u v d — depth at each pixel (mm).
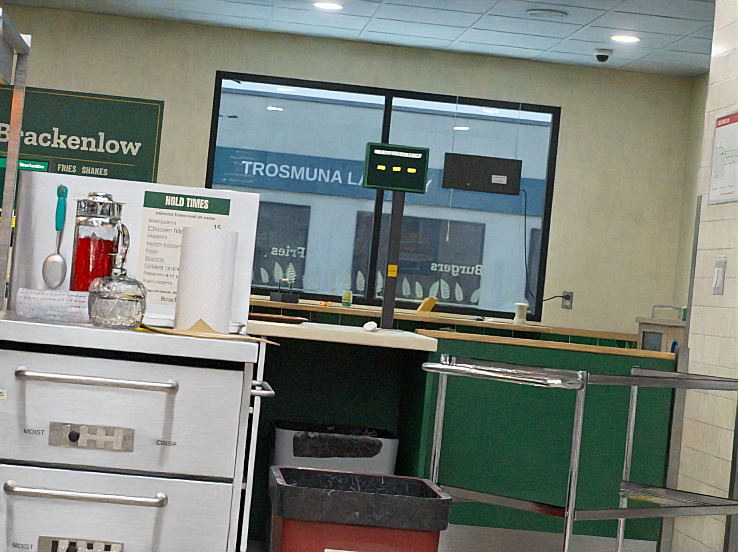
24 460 3691
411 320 12608
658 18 10417
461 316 12649
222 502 3727
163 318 4173
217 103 12544
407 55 12620
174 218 4483
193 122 12479
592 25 10896
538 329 12333
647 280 12775
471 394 6513
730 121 6345
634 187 12769
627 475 5059
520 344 6527
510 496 4589
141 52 12447
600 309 12742
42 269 4418
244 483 5812
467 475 6511
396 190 6425
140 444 3712
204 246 4060
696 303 6560
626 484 5049
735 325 6072
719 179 6410
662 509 4454
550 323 12708
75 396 3700
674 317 12701
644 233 12774
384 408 6488
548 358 6540
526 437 6531
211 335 3814
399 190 6423
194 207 4488
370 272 12640
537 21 10944
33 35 12378
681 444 6577
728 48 6469
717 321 6281
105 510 3705
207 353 3715
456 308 12697
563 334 12700
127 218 4472
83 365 3702
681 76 12765
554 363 6542
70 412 3699
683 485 6501
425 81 12632
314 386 6465
